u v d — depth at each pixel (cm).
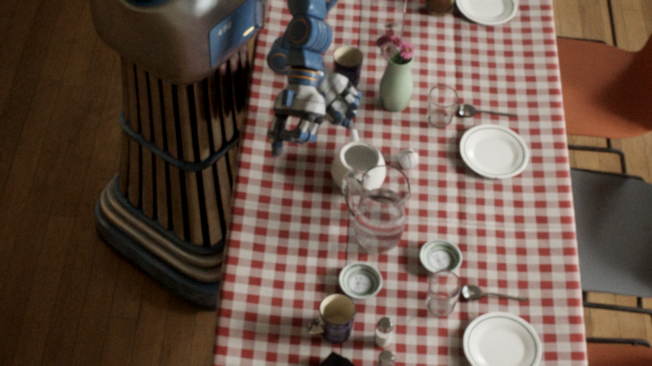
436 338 234.6
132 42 249.7
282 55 246.6
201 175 289.1
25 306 317.9
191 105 269.7
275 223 250.8
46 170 349.0
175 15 236.4
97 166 350.9
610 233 289.2
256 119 268.6
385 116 272.8
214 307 314.0
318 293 240.3
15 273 324.7
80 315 316.9
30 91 369.5
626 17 405.7
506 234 252.2
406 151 260.7
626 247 286.8
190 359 309.9
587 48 331.8
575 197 295.7
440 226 252.8
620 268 282.4
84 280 324.3
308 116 205.2
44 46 382.8
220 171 290.2
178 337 314.1
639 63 328.0
